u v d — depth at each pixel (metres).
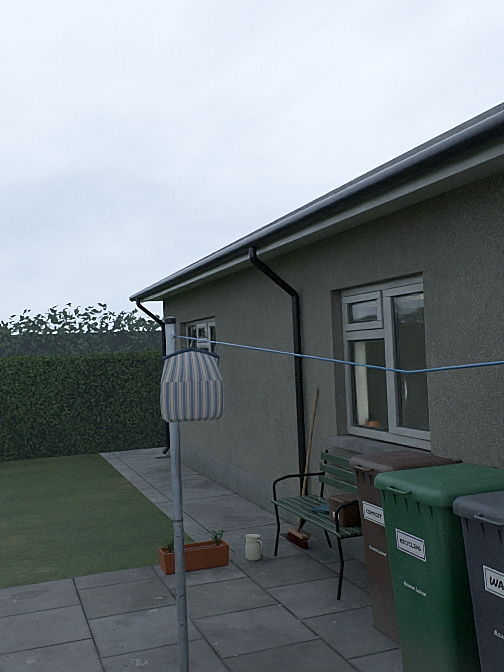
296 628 4.055
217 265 7.186
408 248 4.537
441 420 4.260
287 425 6.552
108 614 4.404
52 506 7.708
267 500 7.073
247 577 5.006
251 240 5.906
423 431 4.585
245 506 7.293
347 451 5.432
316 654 3.700
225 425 8.362
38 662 3.749
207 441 9.115
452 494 3.018
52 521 6.995
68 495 8.288
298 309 6.133
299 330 6.134
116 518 7.005
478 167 3.581
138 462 10.611
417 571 3.226
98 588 4.907
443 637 3.077
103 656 3.789
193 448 9.748
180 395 2.852
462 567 3.060
